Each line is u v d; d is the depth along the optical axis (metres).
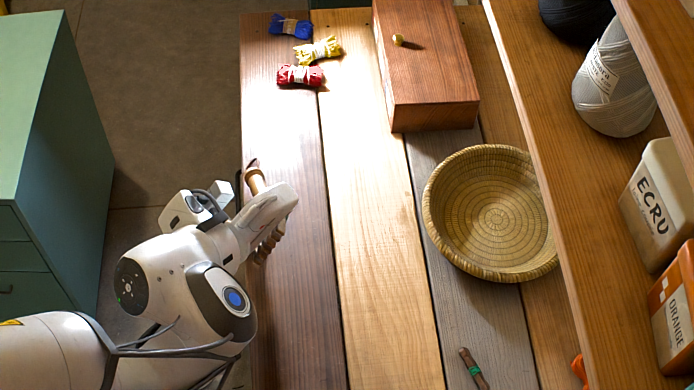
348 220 1.277
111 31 2.591
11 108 1.504
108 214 2.167
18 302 1.789
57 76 1.652
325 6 2.409
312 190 1.308
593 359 0.728
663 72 0.546
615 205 0.834
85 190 1.898
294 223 1.270
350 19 1.546
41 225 1.540
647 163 0.745
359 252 1.244
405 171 1.337
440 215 1.271
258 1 2.688
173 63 2.506
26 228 1.473
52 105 1.621
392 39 1.399
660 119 0.911
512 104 1.434
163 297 0.827
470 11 1.577
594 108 0.849
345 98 1.425
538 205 1.297
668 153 0.728
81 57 2.518
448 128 1.386
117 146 2.305
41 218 1.542
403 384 1.119
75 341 0.663
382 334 1.164
